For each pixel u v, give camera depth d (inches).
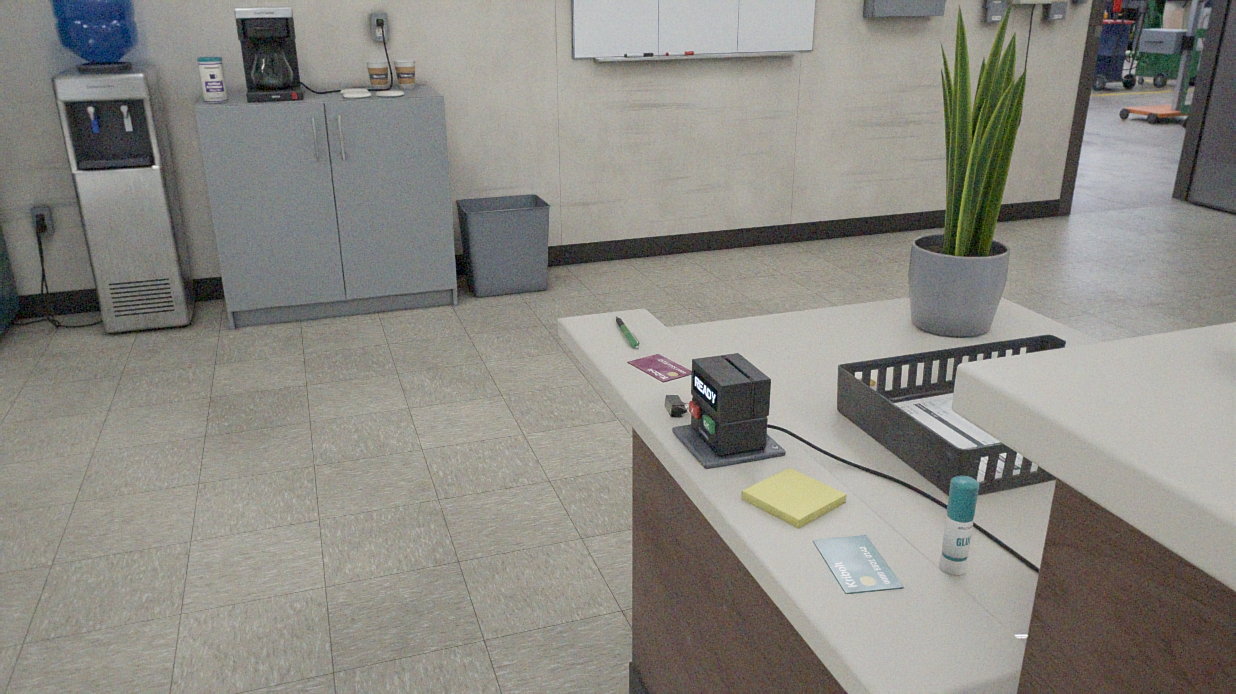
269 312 150.23
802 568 34.55
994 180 57.92
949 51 191.54
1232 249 188.62
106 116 139.03
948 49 191.31
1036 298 160.87
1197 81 221.91
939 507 40.72
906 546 35.85
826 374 54.27
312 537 93.48
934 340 59.20
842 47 183.69
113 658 77.02
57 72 143.57
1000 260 57.65
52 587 86.02
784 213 192.12
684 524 56.20
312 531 94.48
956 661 29.85
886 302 66.07
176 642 78.84
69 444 112.31
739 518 37.75
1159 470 18.93
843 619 31.82
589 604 83.33
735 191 186.90
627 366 52.42
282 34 138.51
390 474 105.20
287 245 145.88
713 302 159.71
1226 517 17.42
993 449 40.68
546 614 82.06
